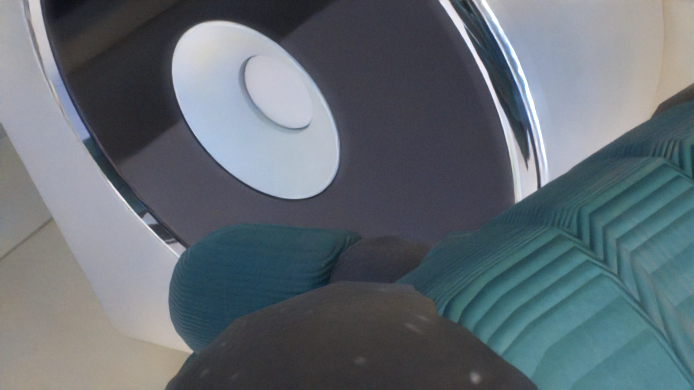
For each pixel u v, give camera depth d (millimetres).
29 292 440
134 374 366
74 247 319
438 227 152
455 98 135
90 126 190
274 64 162
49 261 458
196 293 93
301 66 148
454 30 128
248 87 169
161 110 174
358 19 136
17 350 404
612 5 143
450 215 149
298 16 142
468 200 145
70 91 187
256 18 147
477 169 140
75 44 177
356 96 145
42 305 427
